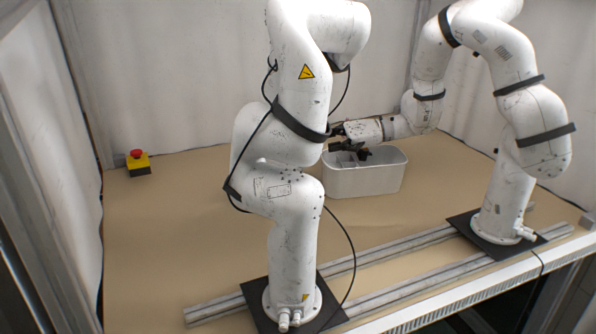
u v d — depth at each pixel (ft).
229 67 4.539
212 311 2.612
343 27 1.988
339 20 1.975
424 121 3.412
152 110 4.417
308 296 2.486
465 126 5.010
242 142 2.105
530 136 2.485
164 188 4.064
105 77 4.049
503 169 2.974
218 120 4.814
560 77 3.768
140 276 3.002
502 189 3.015
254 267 3.095
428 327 5.985
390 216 3.682
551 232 3.345
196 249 3.269
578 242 3.399
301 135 1.950
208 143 4.888
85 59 3.791
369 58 5.270
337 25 1.979
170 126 4.567
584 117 3.613
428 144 4.995
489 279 3.018
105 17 3.800
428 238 3.267
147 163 4.233
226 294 2.857
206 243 3.334
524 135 2.502
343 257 3.061
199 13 4.125
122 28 3.914
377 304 2.680
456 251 3.273
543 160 2.547
